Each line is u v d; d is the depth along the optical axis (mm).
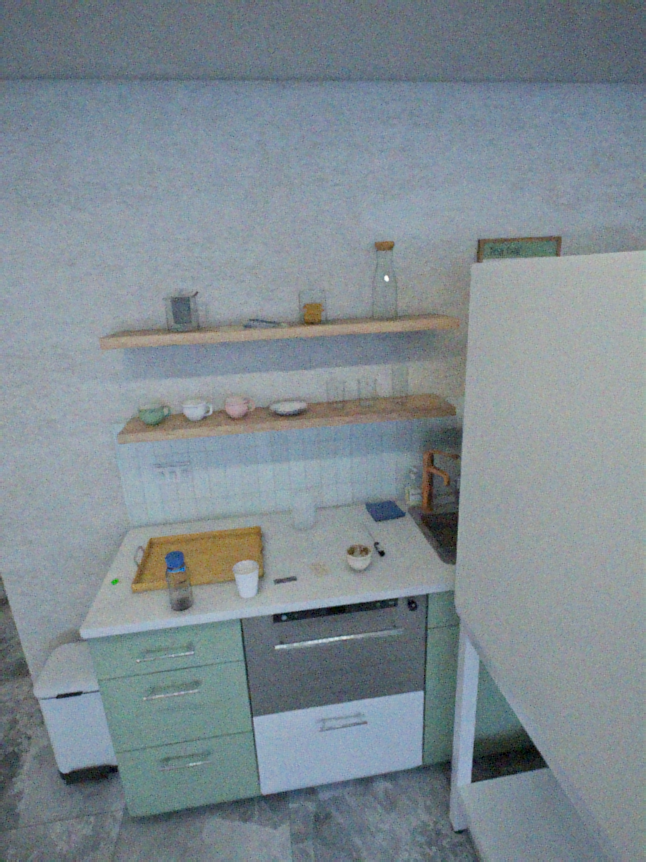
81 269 1637
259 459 1931
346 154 1648
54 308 1661
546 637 941
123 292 1678
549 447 875
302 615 1487
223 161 1600
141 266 1661
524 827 1434
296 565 1632
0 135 1491
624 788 762
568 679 882
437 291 1837
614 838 796
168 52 1332
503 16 1221
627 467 694
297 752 1658
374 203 1709
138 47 1296
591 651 811
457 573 1354
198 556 1702
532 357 902
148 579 1582
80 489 1869
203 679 1506
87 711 1787
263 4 1120
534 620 978
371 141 1647
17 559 1918
